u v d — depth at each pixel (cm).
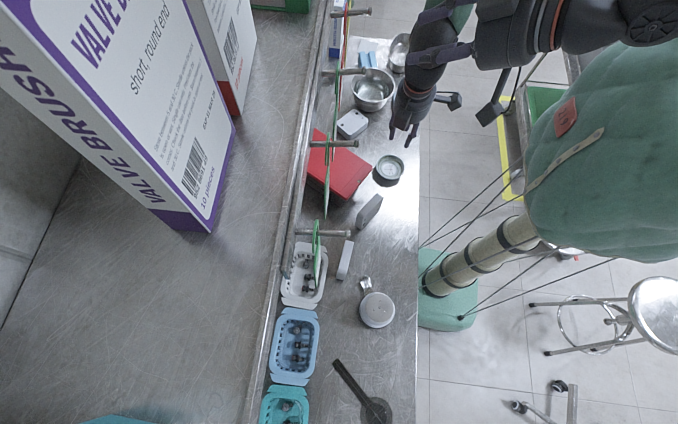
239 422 20.2
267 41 32.1
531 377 145.9
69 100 11.7
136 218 25.0
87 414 20.2
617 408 141.9
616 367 148.0
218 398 20.6
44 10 9.6
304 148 27.8
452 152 189.2
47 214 24.8
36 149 23.3
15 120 21.6
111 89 12.7
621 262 166.2
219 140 24.5
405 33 96.0
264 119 28.6
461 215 174.6
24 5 9.1
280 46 31.9
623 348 151.0
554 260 166.1
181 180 19.1
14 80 11.0
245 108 29.0
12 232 22.3
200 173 21.7
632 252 51.5
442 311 137.7
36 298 22.7
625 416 140.8
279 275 24.1
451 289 123.3
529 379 145.6
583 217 46.8
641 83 40.1
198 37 19.5
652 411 141.7
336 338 67.9
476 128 195.7
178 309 22.6
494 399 142.5
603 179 41.8
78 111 12.3
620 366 148.1
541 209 53.3
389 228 77.1
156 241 24.4
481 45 30.0
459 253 108.1
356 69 32.3
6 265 22.1
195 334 22.0
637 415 141.0
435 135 193.4
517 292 159.8
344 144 29.2
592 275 163.5
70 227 24.7
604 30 23.4
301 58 31.3
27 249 23.5
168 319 22.3
